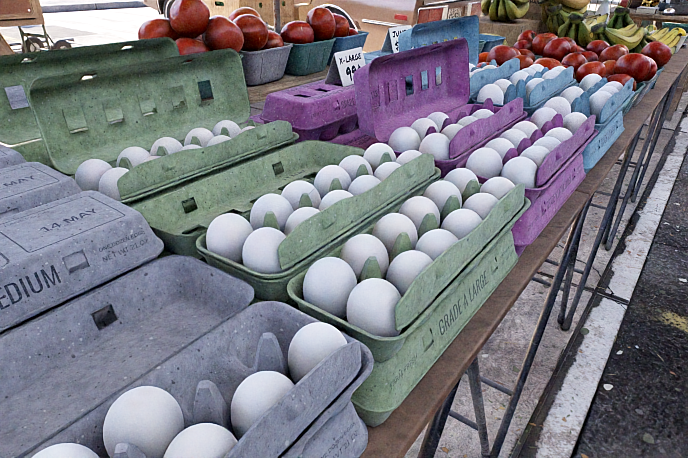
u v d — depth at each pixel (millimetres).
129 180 511
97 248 383
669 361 1526
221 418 268
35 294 350
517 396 1108
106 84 609
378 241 409
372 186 498
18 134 657
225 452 238
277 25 2483
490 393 1394
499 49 1272
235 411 267
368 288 347
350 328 344
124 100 630
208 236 424
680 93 3821
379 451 378
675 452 1240
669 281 1914
